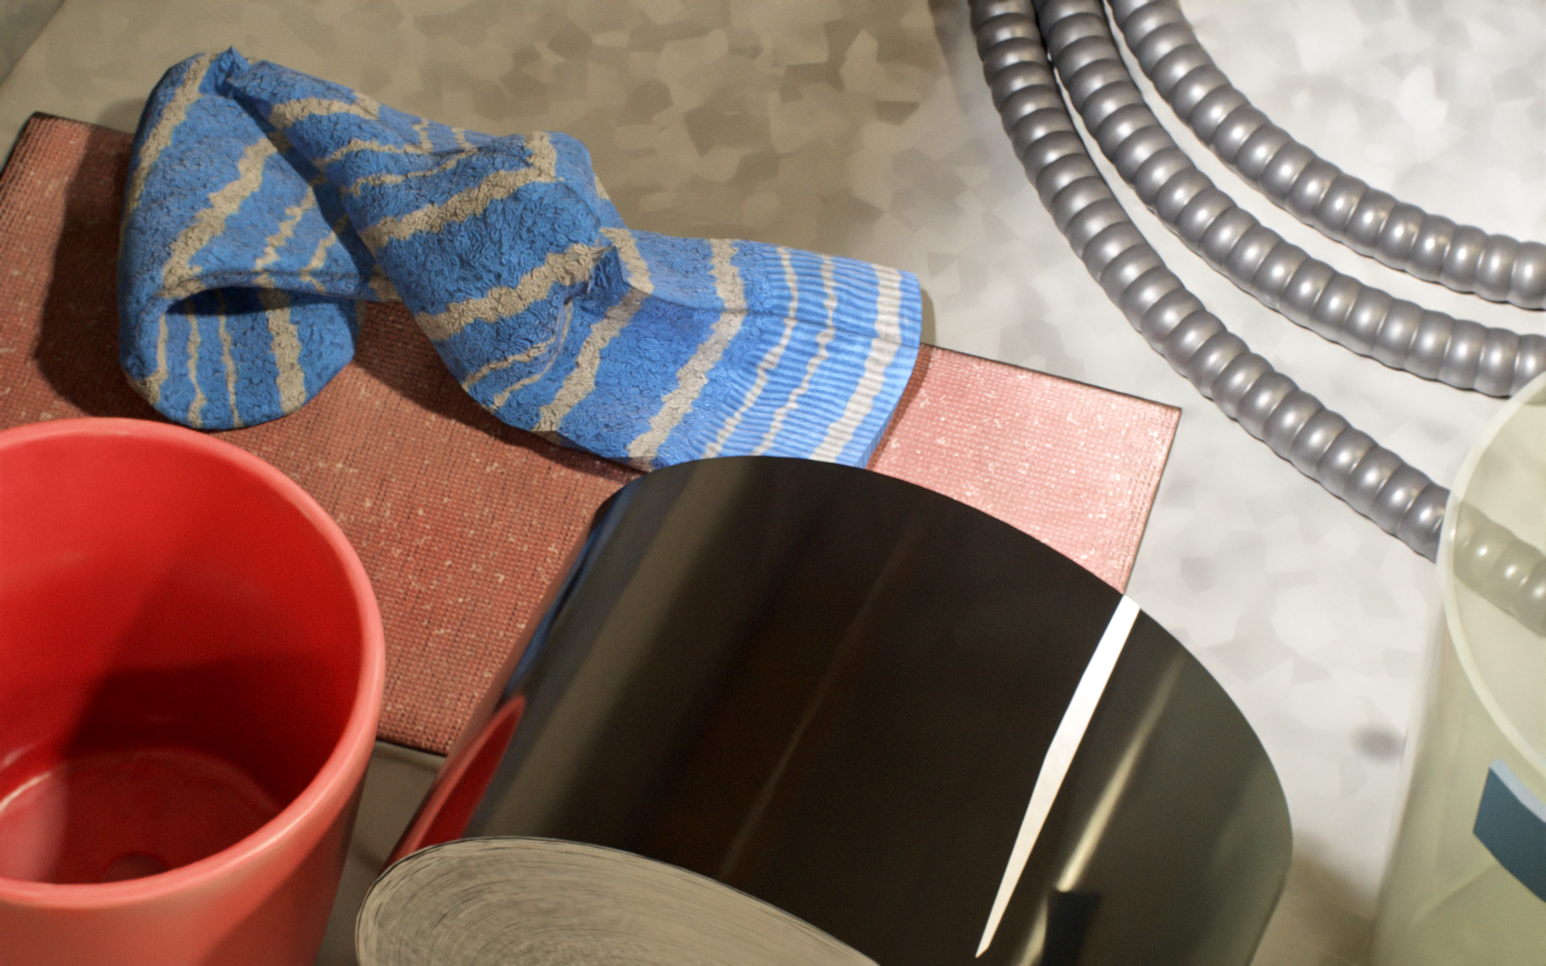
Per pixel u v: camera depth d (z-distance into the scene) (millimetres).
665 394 945
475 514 937
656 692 744
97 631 870
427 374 959
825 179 997
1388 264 980
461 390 957
